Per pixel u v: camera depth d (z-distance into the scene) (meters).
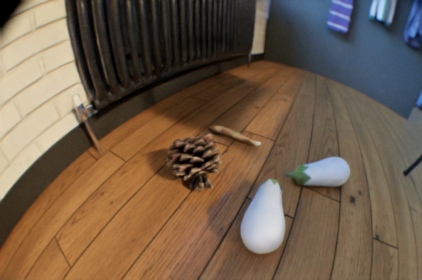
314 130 0.554
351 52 1.043
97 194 0.333
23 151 0.233
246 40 0.876
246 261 0.256
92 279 0.202
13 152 0.196
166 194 0.347
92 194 0.332
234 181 0.377
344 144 0.508
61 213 0.282
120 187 0.353
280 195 0.295
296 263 0.249
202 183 0.322
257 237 0.223
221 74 1.023
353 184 0.376
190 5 0.397
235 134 0.470
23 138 0.220
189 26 0.463
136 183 0.363
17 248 0.175
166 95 0.701
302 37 1.228
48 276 0.171
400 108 1.022
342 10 0.739
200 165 0.334
